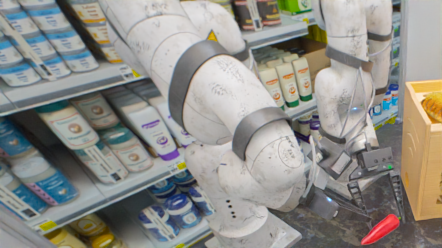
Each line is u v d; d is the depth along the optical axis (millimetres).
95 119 916
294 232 751
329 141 463
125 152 941
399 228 781
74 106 885
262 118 326
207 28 411
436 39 927
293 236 742
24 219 834
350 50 537
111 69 811
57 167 914
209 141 371
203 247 741
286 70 1241
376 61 689
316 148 471
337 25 511
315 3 555
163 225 1144
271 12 1081
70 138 831
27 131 992
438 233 767
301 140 1767
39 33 707
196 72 312
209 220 679
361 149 651
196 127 347
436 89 737
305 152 1672
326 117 605
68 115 804
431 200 753
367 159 586
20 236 454
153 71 325
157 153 1064
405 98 738
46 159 880
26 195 819
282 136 352
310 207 463
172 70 321
